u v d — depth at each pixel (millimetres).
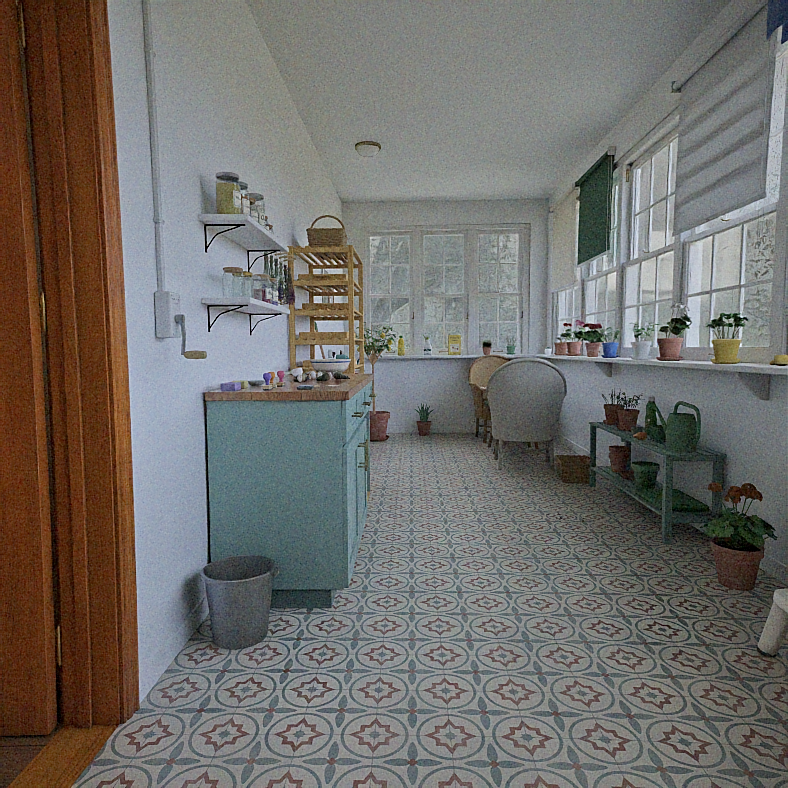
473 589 2484
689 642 2051
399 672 1862
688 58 3436
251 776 1430
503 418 4813
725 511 2565
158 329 1848
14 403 1525
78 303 1549
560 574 2644
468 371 6973
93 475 1583
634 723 1618
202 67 2311
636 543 3055
